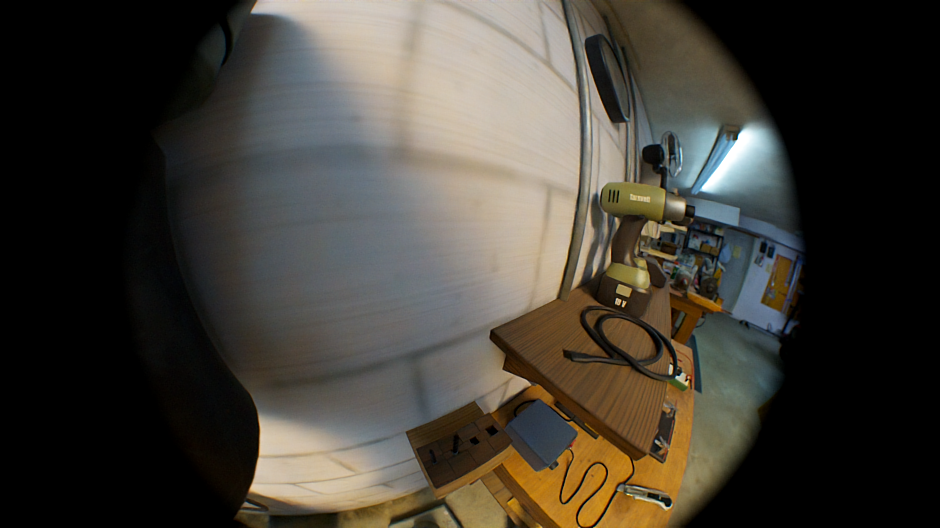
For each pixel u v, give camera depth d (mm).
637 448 59
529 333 226
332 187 101
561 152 211
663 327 196
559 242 271
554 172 214
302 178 87
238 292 76
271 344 99
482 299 212
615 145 329
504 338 217
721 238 1393
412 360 185
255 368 90
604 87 210
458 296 191
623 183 230
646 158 489
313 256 107
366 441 190
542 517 133
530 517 271
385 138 108
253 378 89
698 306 713
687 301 812
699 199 1521
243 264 76
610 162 326
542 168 200
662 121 604
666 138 338
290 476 118
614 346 169
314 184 93
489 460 184
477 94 127
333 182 100
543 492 166
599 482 147
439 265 166
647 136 698
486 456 169
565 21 127
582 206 254
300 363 117
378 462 228
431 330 186
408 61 89
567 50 156
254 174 66
